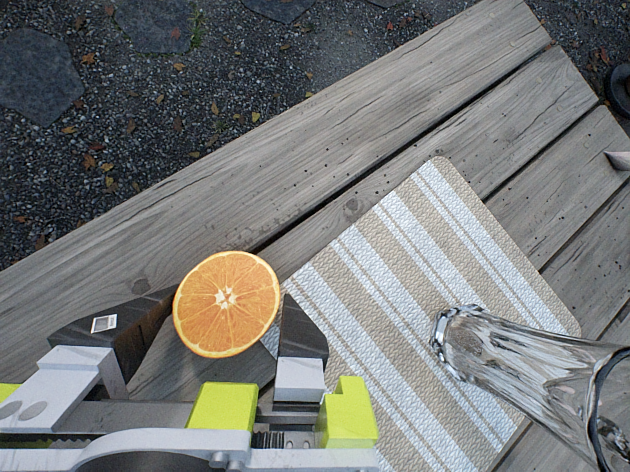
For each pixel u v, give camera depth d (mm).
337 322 180
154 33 1013
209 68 1045
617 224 248
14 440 73
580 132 256
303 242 188
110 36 983
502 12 259
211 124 1011
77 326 97
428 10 1304
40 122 893
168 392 159
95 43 974
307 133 200
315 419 99
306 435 100
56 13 962
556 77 261
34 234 848
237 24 1095
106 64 966
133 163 937
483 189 224
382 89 219
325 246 190
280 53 1113
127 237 166
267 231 184
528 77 253
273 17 1123
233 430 70
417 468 176
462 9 1349
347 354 178
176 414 82
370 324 184
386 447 174
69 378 84
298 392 92
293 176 193
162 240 170
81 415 77
